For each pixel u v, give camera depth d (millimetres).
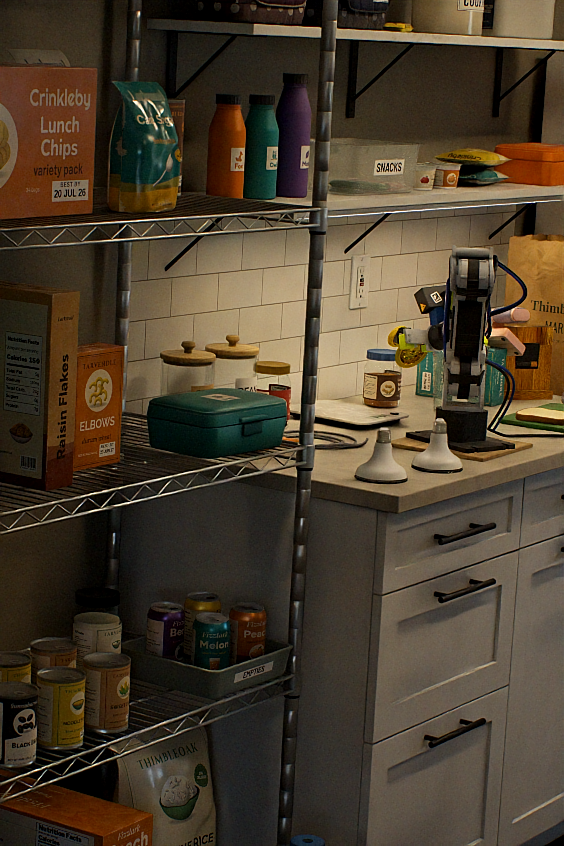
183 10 4073
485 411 4196
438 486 3852
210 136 3970
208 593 3883
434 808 4085
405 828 4004
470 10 4545
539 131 5286
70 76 3267
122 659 3510
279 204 3735
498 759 4256
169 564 4054
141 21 3976
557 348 4889
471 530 3974
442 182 4615
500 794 4290
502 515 4138
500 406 4716
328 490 3826
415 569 3878
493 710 4208
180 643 3773
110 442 3524
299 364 4551
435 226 4926
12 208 3197
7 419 3324
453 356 4180
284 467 3731
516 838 4373
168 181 3450
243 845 4034
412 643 3925
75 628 3672
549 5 4781
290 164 4134
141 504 4075
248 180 4058
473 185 4750
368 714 3842
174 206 3489
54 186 3273
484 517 4080
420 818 4046
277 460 3714
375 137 4683
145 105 3422
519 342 4711
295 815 3958
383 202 4291
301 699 3919
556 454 4215
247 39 4251
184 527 4024
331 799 3908
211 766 4055
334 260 4603
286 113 4119
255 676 3759
